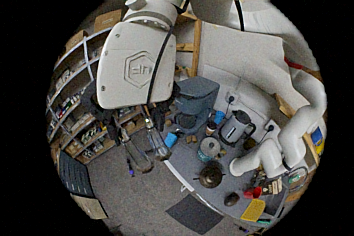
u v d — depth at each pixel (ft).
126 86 0.213
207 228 1.031
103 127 3.047
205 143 1.271
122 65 0.171
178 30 1.786
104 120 0.219
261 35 0.526
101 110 0.216
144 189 2.614
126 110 3.939
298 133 0.237
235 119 1.345
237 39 0.977
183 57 2.405
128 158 3.665
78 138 1.714
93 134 2.499
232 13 0.164
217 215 1.644
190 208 2.111
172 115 2.266
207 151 1.173
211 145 1.170
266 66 0.862
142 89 0.261
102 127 2.924
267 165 0.525
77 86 1.328
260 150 0.696
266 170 0.517
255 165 0.755
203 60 1.951
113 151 3.714
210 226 1.120
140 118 5.435
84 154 2.115
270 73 0.863
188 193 2.737
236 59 1.298
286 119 0.829
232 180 1.095
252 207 0.485
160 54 0.227
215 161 1.419
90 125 2.924
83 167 1.512
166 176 3.321
